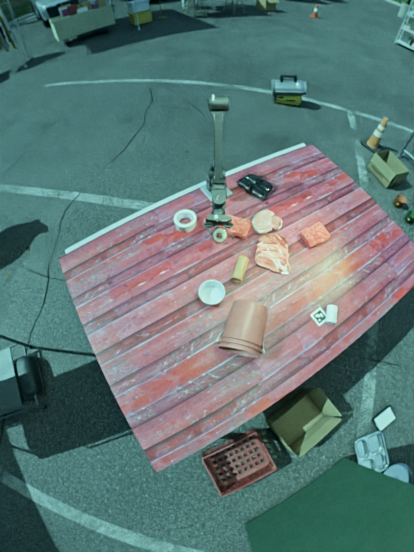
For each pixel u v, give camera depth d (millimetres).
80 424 1683
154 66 3980
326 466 1531
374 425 1629
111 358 1097
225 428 973
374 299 1191
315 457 1566
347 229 1368
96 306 1199
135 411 1003
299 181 1518
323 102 3398
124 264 1291
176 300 1209
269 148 2859
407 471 1441
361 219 1399
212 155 2802
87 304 1204
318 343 1111
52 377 1827
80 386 1805
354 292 1209
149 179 2658
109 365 1084
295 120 3137
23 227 2450
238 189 1487
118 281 1252
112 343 1126
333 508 1048
